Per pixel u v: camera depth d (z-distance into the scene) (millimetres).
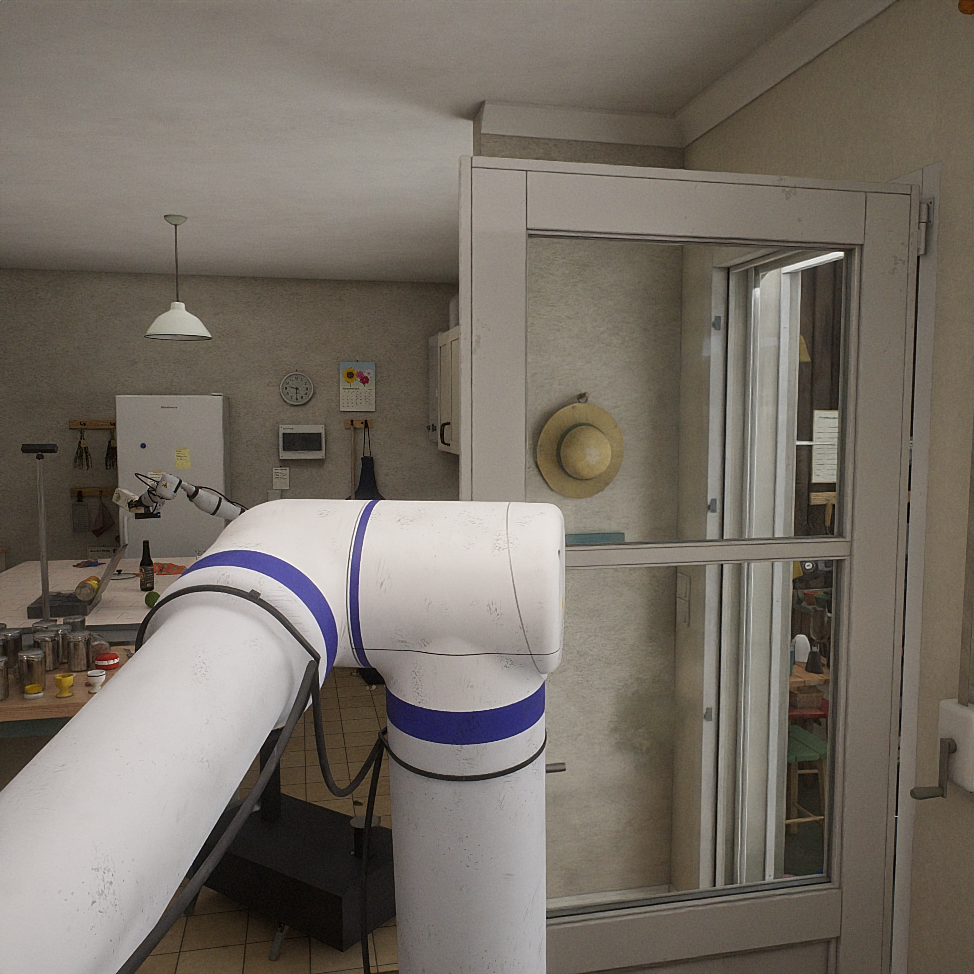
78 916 356
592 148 2695
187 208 3888
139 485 5151
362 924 763
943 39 1657
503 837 678
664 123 2688
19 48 2190
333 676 5624
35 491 5637
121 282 5648
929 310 1704
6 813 385
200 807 447
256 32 2098
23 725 2419
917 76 1728
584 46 2176
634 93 2494
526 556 628
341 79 2391
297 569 613
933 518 1704
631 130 2687
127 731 442
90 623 3370
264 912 2768
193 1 1941
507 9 1978
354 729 4677
